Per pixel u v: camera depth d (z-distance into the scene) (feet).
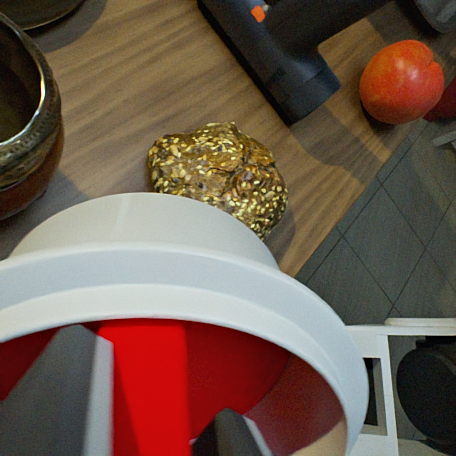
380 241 5.418
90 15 0.899
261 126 1.096
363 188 1.266
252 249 0.388
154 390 0.192
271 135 1.108
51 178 0.548
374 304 5.066
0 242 0.702
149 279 0.245
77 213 0.375
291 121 1.163
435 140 6.611
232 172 0.850
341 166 1.234
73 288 0.239
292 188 1.103
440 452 1.398
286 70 1.005
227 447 0.215
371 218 5.431
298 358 0.450
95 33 0.895
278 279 0.267
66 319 0.219
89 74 0.864
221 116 1.030
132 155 0.873
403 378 1.499
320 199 1.151
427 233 6.043
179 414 0.183
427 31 1.748
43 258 0.230
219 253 0.255
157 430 0.173
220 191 0.828
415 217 5.975
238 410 0.521
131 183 0.857
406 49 1.183
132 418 0.176
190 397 0.497
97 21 0.905
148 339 0.223
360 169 1.280
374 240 5.357
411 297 5.488
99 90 0.868
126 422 0.174
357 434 0.376
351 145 1.284
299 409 0.436
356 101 1.353
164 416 0.180
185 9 1.050
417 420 1.420
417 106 1.204
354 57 1.408
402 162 6.133
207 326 0.443
